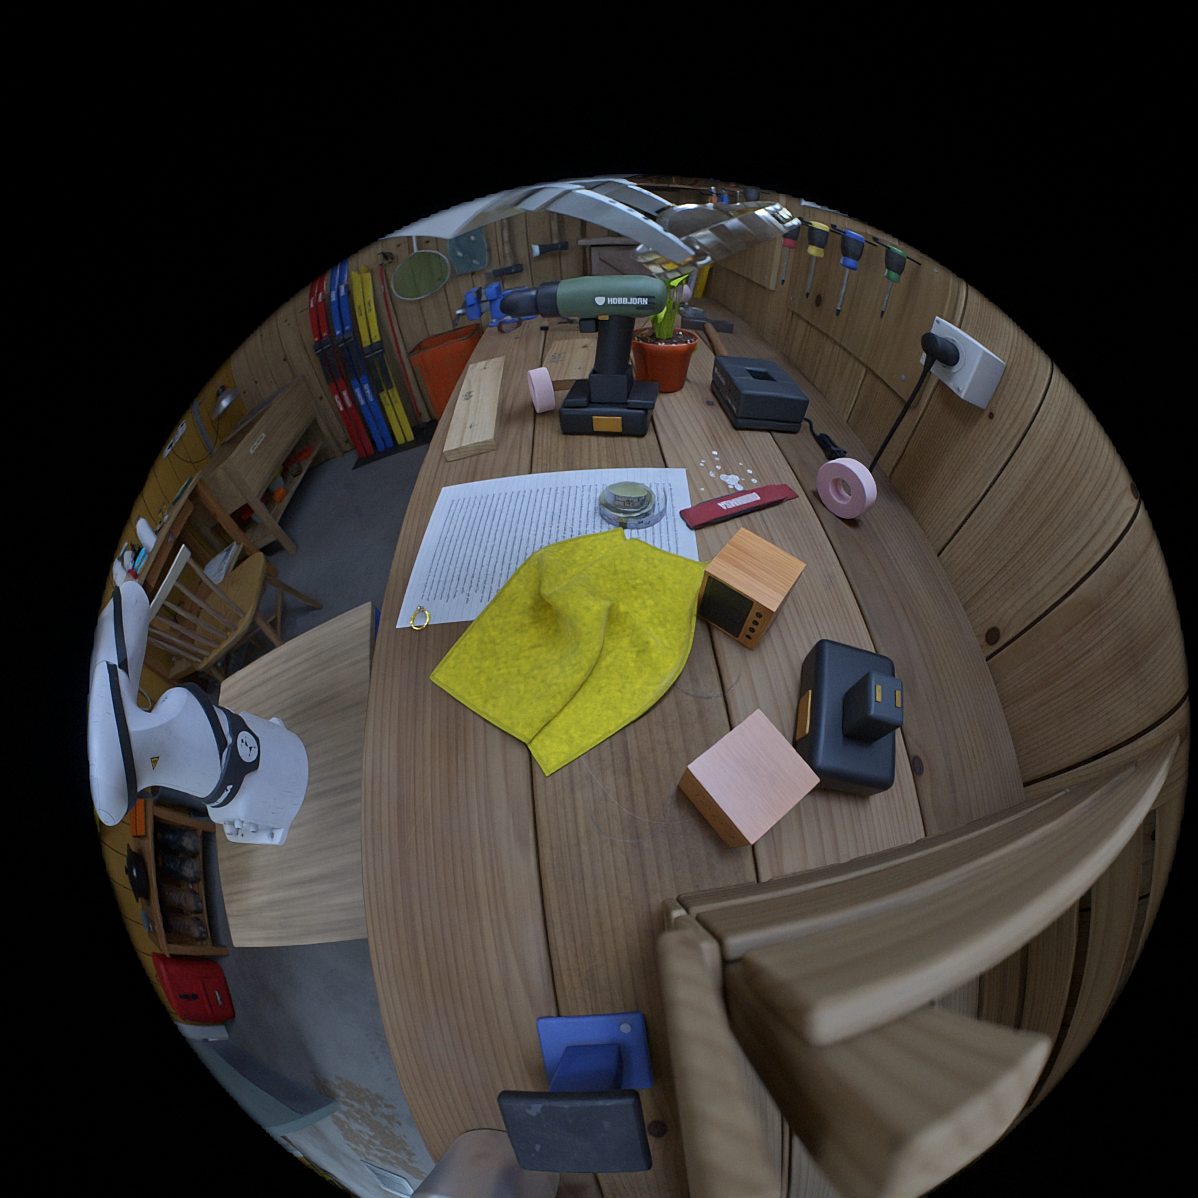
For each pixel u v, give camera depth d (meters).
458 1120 0.215
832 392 0.499
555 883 0.288
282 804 0.395
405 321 1.147
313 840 0.410
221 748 0.290
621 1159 0.127
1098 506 0.137
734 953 0.116
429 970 0.262
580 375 0.485
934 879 0.122
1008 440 0.222
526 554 0.383
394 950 0.266
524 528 0.395
